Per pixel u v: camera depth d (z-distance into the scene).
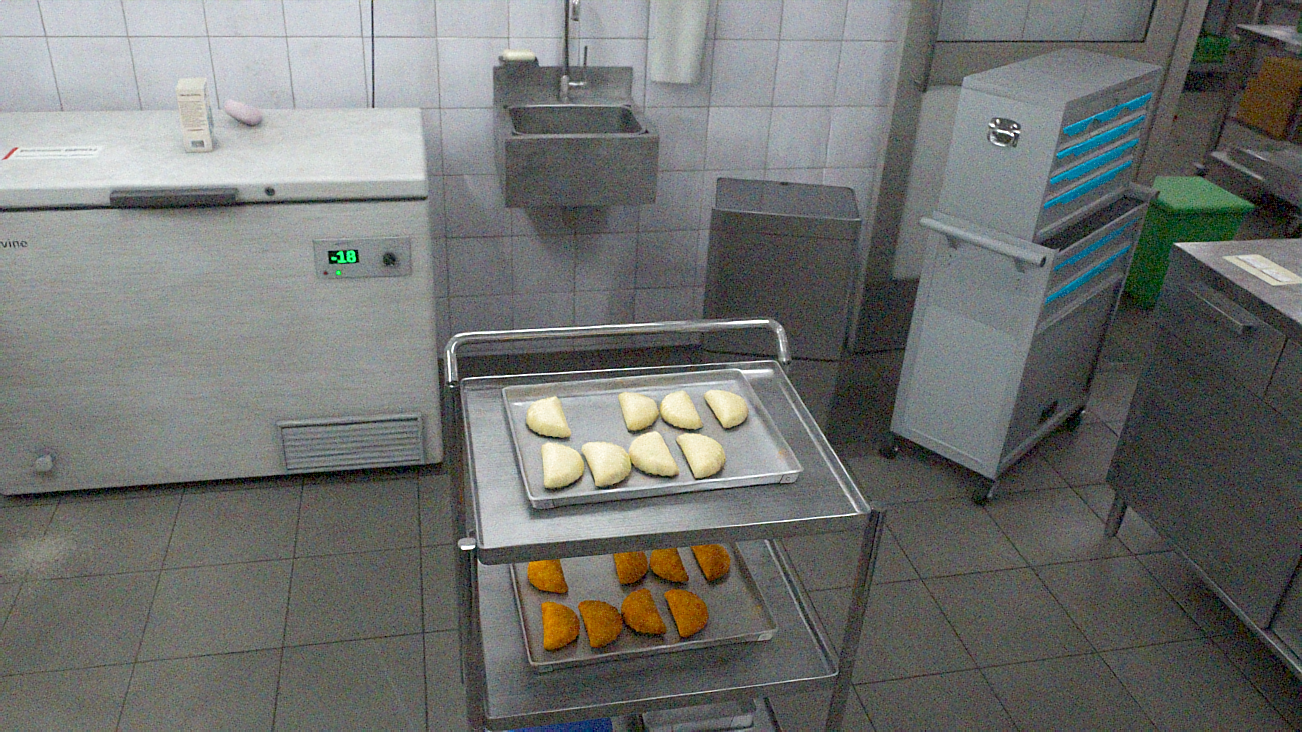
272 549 2.510
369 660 2.217
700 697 1.558
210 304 2.431
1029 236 2.497
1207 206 3.745
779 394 1.747
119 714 2.055
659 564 1.795
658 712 1.890
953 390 2.785
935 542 2.671
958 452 2.837
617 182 2.776
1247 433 2.202
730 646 1.666
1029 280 2.526
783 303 2.703
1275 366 2.091
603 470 1.484
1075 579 2.572
